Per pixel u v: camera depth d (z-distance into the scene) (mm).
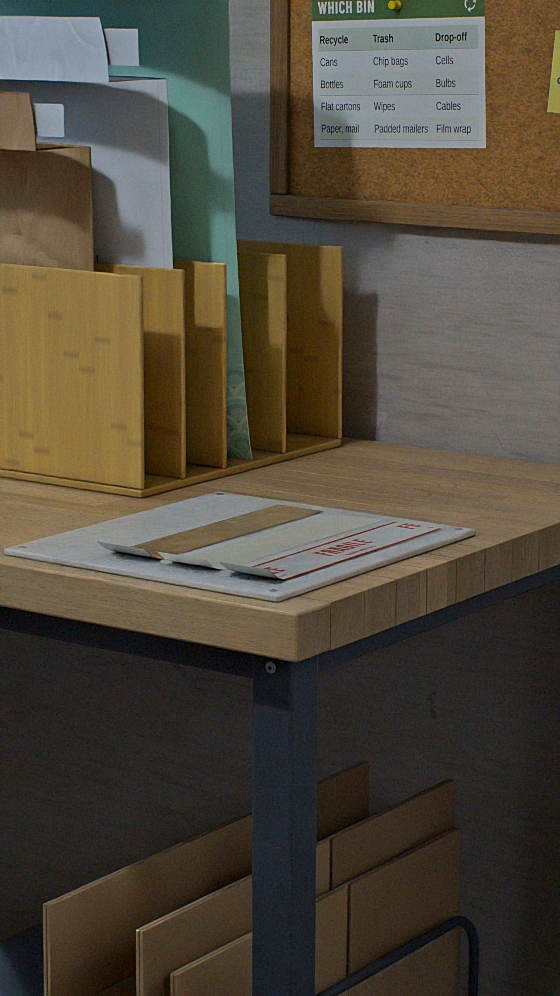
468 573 2026
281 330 2384
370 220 2484
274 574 1918
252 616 1850
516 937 2543
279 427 2404
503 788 2522
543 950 2526
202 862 2279
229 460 2372
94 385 2241
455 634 2525
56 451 2280
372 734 2606
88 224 2249
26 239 2276
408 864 2347
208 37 2285
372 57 2458
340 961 2268
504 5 2365
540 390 2422
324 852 2261
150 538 2045
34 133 2167
